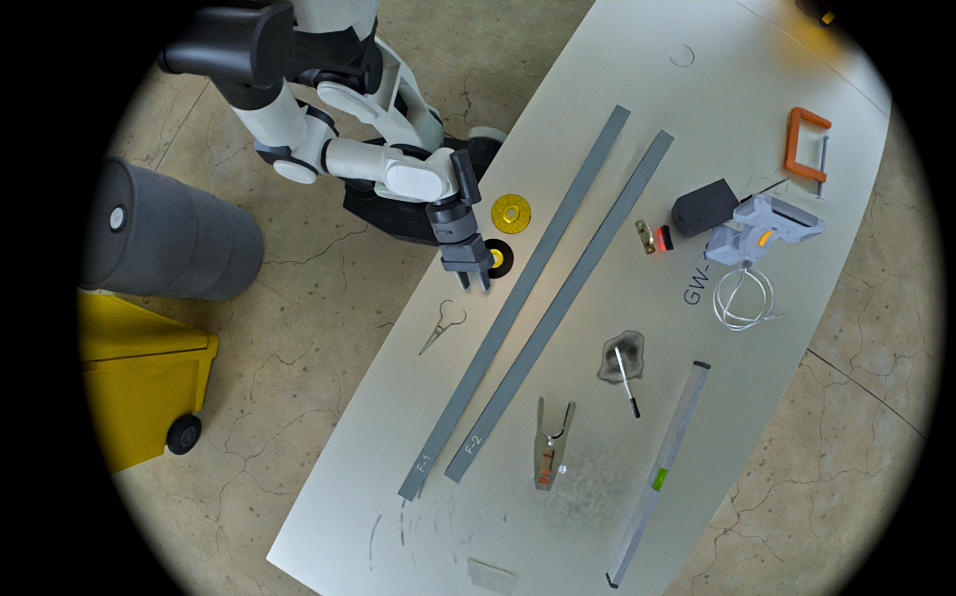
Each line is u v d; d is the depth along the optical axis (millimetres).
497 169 945
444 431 885
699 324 935
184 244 1235
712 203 880
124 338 1223
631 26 960
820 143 951
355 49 615
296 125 588
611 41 958
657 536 917
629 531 895
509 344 932
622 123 910
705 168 947
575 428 926
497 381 929
